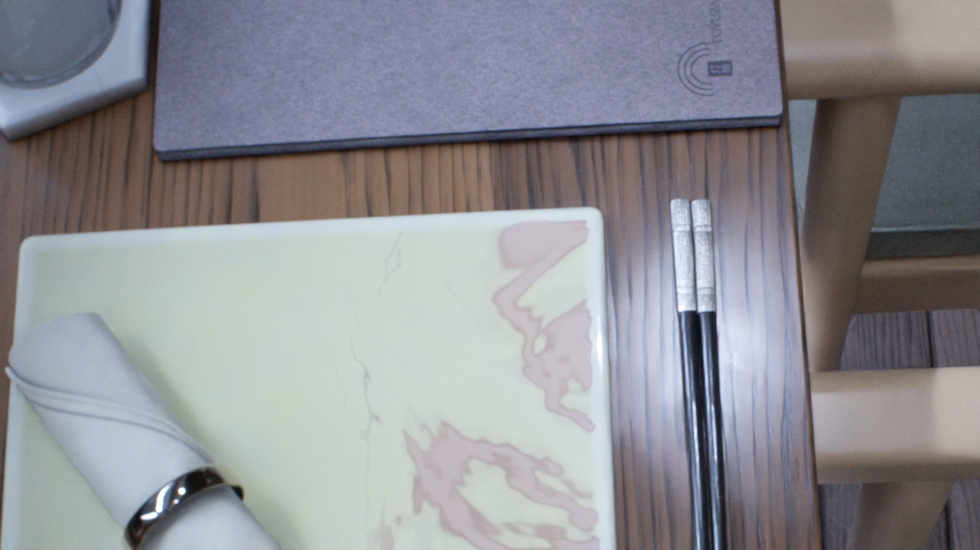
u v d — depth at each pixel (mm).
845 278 1148
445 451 771
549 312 790
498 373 781
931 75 946
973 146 1177
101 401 738
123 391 744
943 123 1181
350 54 834
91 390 743
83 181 822
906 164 1174
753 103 827
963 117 1182
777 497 779
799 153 1182
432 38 836
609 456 771
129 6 836
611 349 798
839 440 878
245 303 790
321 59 833
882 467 883
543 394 779
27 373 751
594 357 784
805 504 778
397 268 796
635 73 831
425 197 819
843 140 1005
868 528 992
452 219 802
